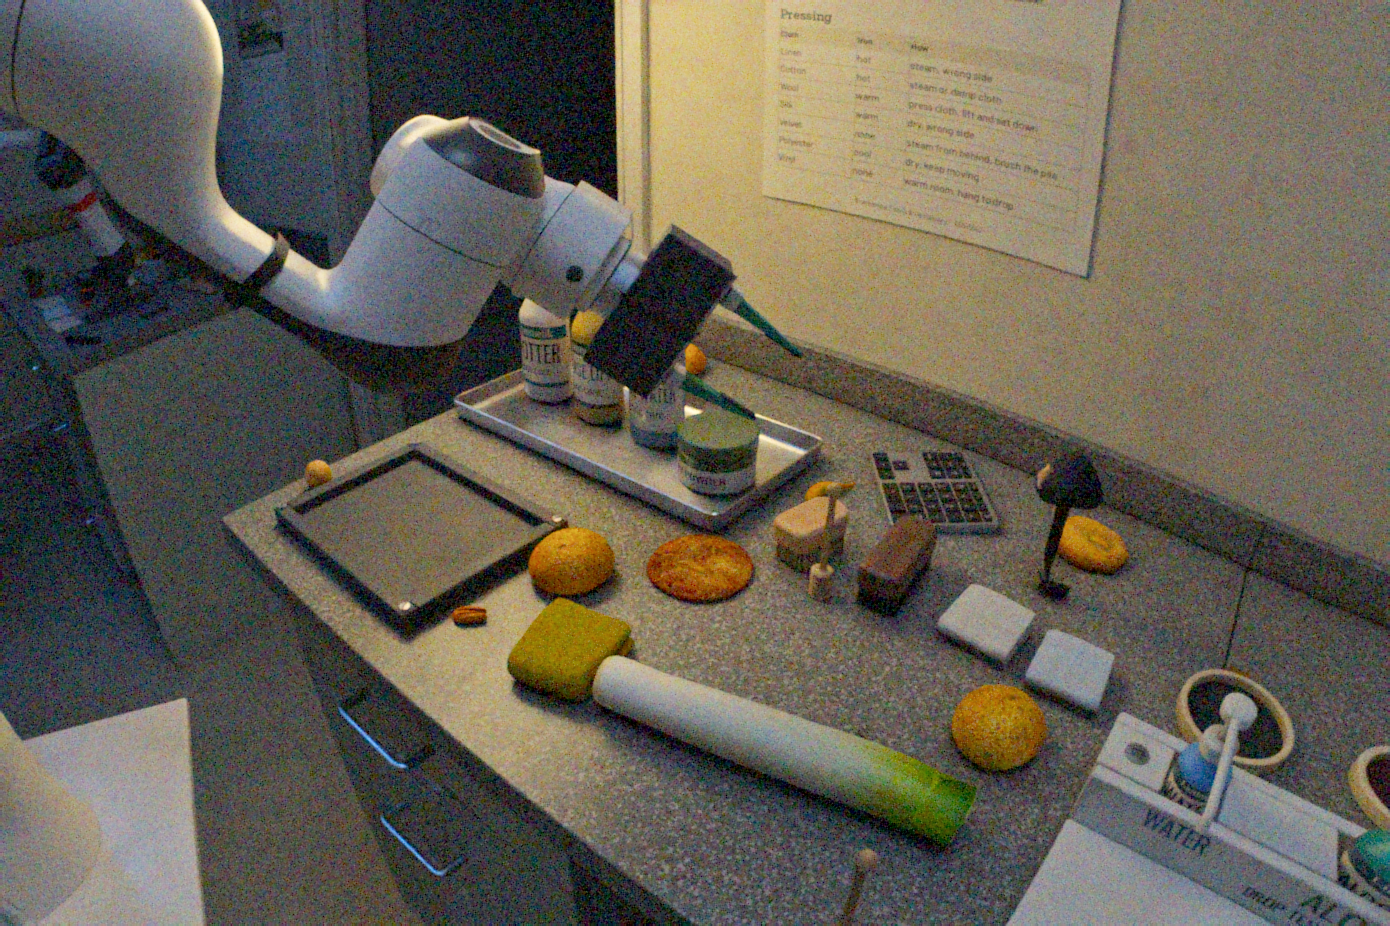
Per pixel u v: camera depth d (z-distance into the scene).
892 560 0.691
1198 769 0.441
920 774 0.501
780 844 0.509
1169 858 0.454
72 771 0.678
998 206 0.804
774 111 0.932
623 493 0.862
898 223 0.896
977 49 0.729
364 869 1.438
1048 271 0.800
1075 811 0.498
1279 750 0.530
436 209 0.447
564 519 0.790
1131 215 0.706
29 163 2.529
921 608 0.706
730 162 1.013
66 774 0.674
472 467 0.908
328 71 1.529
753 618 0.699
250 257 0.433
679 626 0.691
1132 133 0.664
